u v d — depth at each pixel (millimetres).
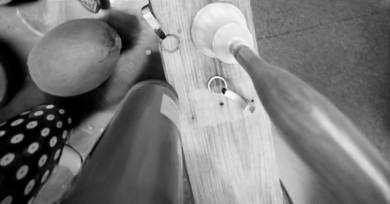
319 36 1197
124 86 180
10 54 166
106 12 172
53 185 180
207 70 188
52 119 151
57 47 104
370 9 1213
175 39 181
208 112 191
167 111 138
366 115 1280
